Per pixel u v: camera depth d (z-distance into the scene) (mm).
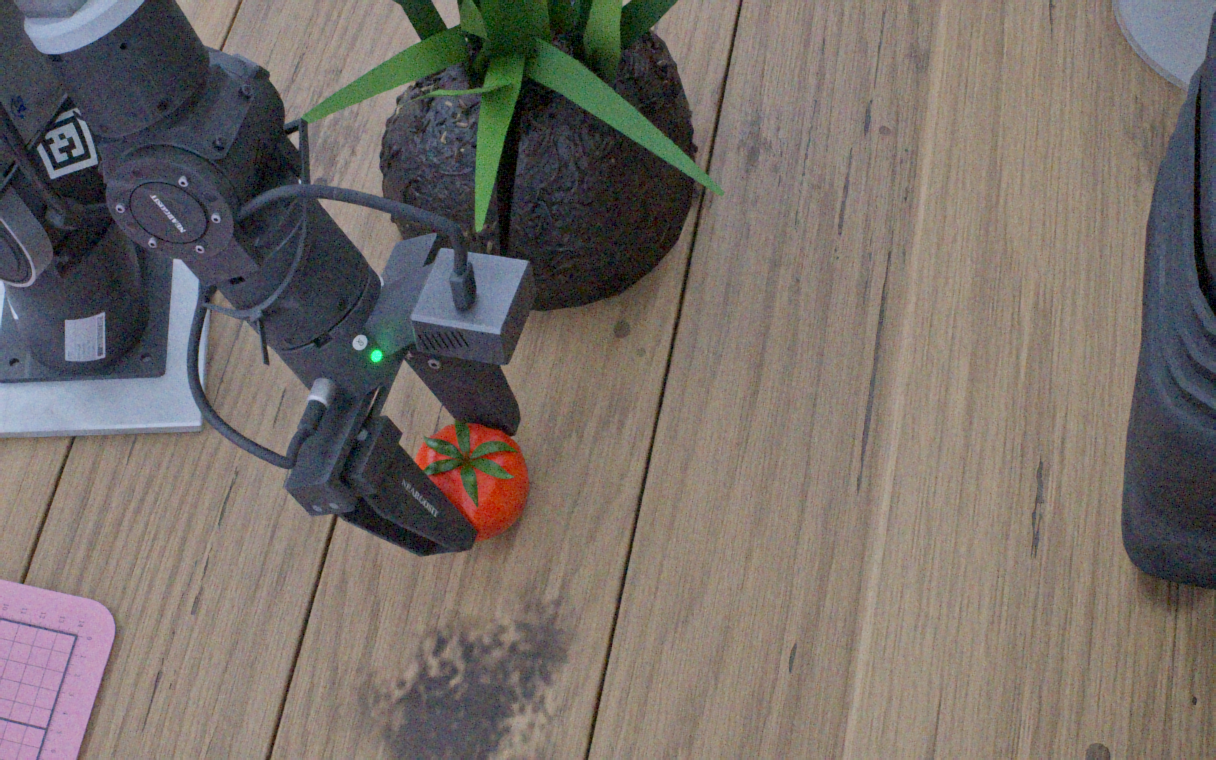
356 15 1178
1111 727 508
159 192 835
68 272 962
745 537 1001
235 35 1169
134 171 830
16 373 1028
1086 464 549
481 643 968
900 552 534
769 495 1014
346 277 891
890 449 553
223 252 858
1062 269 584
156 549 990
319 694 952
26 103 901
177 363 1038
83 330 1001
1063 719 509
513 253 1027
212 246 854
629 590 985
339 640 967
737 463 1023
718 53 1168
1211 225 410
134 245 1040
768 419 1037
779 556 996
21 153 822
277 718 946
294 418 1032
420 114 1045
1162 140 611
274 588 981
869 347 1062
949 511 541
